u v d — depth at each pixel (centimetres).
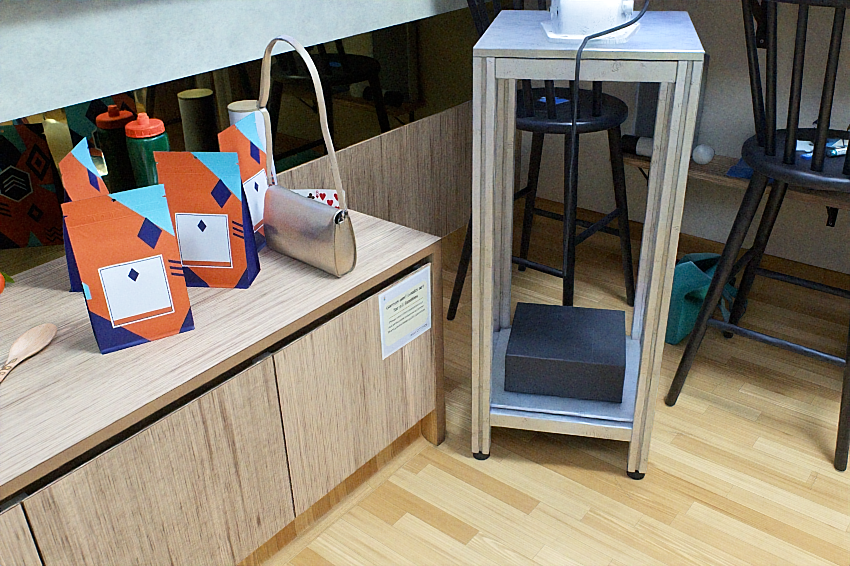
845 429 173.5
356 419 160.2
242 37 175.3
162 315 132.1
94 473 113.7
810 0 143.7
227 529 139.2
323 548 161.5
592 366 173.4
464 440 190.1
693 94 135.1
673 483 175.0
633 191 268.3
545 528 164.5
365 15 203.0
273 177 168.0
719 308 220.8
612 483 175.6
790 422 192.4
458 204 268.6
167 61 162.6
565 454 184.6
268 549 157.2
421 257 161.2
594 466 180.7
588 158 274.4
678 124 138.0
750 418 194.2
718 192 249.5
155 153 141.3
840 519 164.2
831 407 197.1
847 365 170.4
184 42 164.4
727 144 241.8
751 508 167.7
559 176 284.7
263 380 135.7
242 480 138.7
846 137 182.2
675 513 167.1
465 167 265.6
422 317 168.3
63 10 143.3
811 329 229.2
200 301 143.8
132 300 128.9
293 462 148.3
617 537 161.7
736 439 187.5
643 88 245.9
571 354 176.1
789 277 205.3
